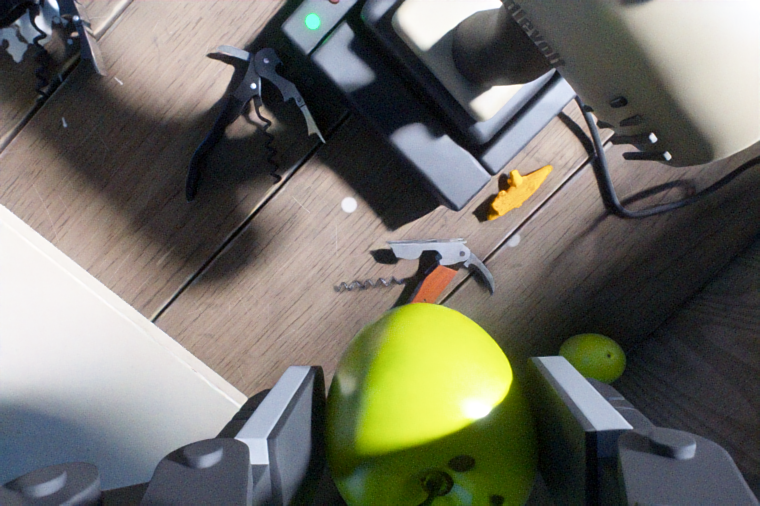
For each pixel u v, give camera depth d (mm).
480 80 277
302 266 391
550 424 88
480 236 399
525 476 89
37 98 348
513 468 87
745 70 141
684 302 438
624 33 143
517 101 316
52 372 328
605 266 415
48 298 317
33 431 336
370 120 324
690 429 348
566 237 407
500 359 98
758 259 410
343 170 378
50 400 332
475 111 299
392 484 87
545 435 92
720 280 425
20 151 355
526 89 314
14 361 324
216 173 370
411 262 399
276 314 398
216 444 67
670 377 392
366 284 399
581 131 388
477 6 284
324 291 397
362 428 87
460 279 406
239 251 384
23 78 344
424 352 91
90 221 370
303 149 372
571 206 401
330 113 368
